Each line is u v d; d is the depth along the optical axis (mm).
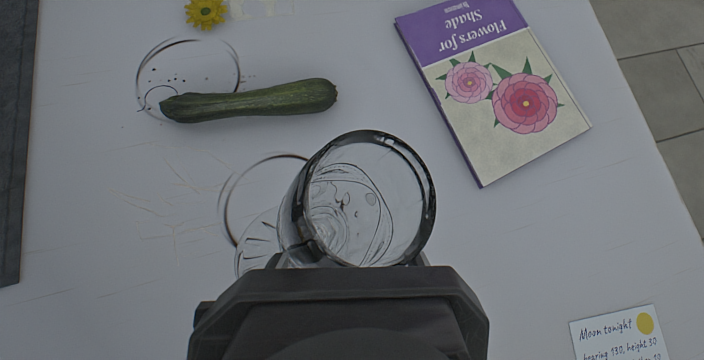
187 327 399
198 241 430
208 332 173
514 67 587
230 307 175
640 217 550
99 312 389
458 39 586
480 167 514
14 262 388
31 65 462
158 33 512
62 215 414
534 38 616
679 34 1700
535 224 515
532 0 668
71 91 463
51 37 483
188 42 516
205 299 411
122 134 456
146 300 400
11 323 373
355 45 565
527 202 525
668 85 1573
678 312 508
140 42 503
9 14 480
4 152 423
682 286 523
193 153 464
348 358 120
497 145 531
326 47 554
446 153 528
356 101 531
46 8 496
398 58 571
